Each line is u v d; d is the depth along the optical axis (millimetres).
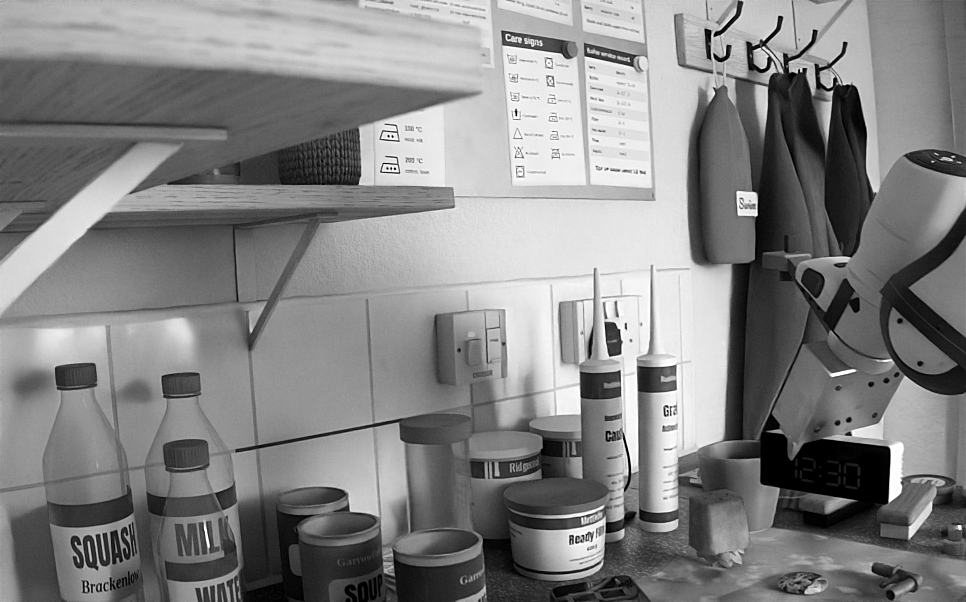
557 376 1192
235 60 182
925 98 1843
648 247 1334
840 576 820
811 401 737
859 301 686
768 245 1436
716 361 1470
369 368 985
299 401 923
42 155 281
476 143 1084
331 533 795
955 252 532
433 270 1051
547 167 1169
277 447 905
